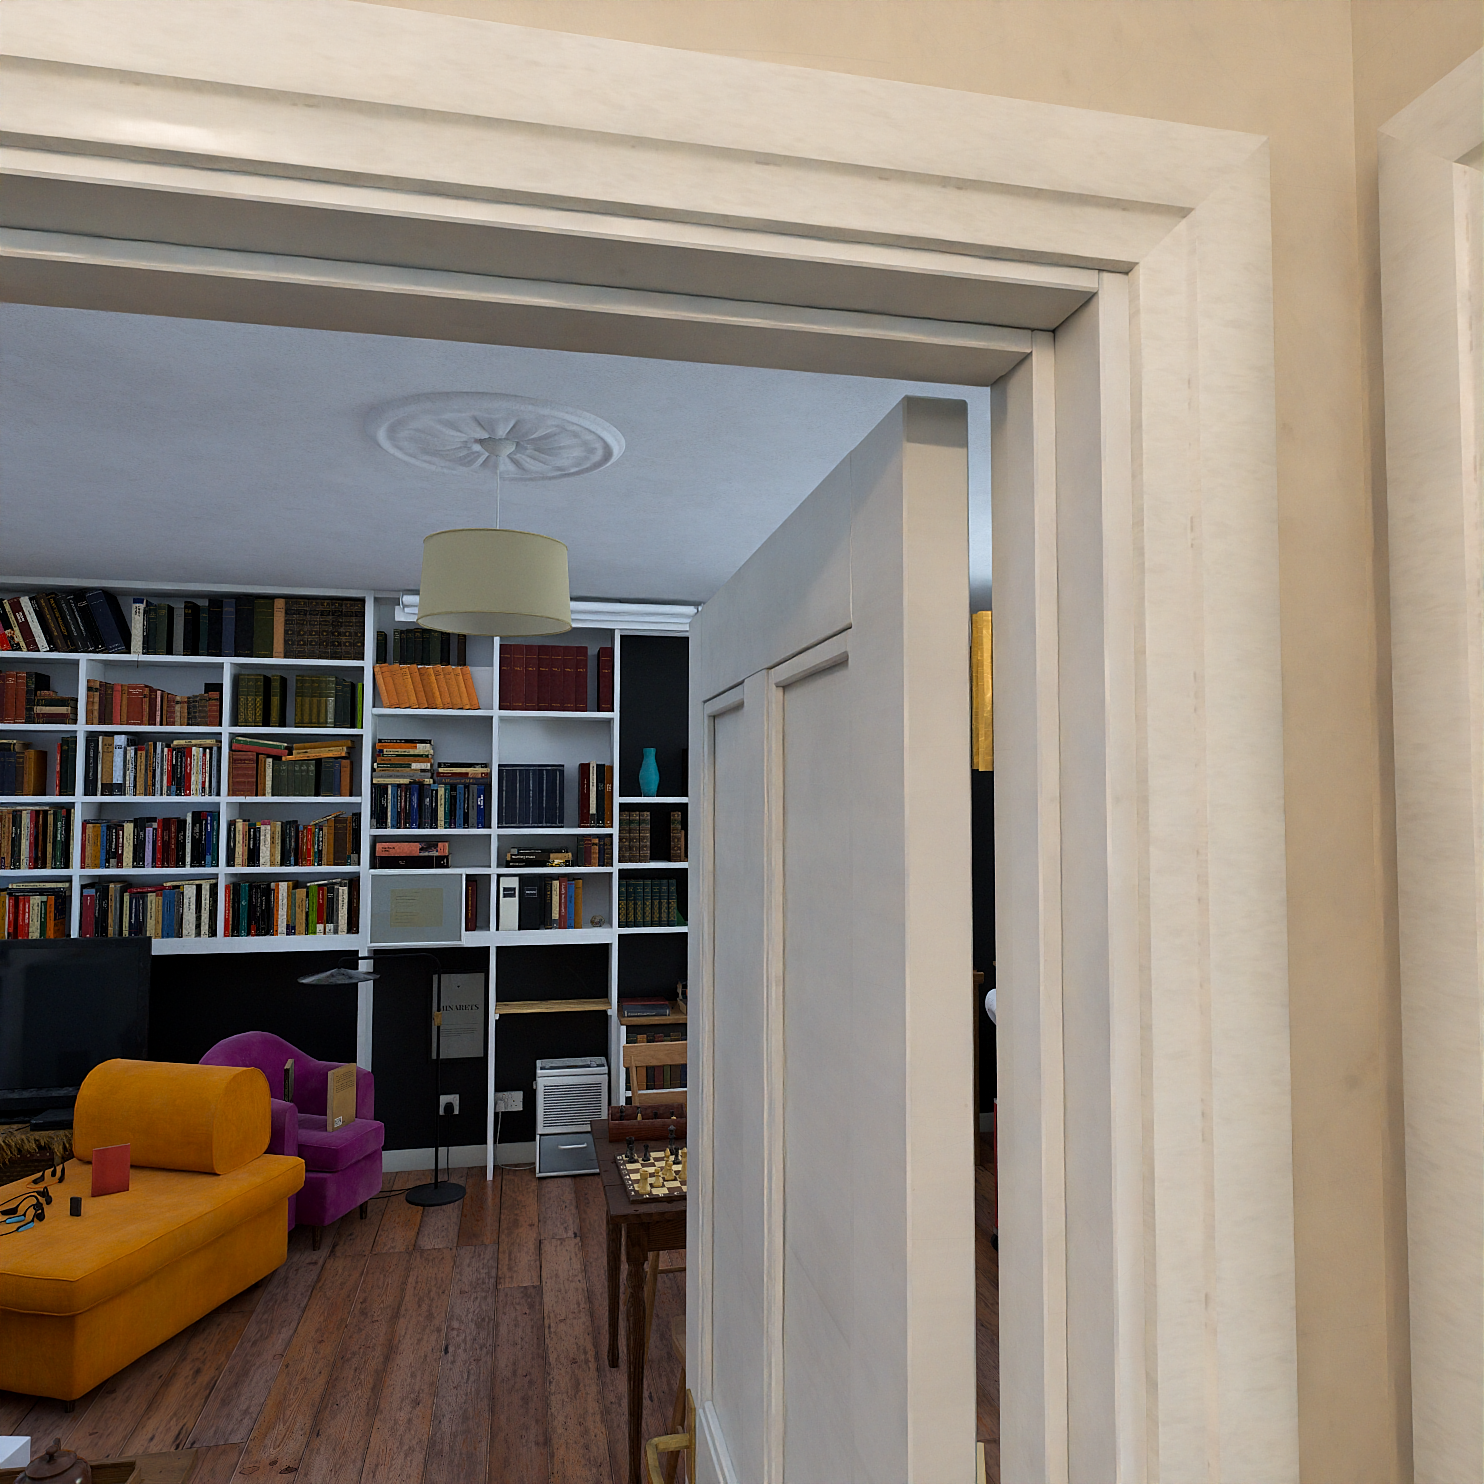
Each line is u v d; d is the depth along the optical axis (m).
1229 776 0.474
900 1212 0.595
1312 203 0.516
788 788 0.915
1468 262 0.447
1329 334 0.514
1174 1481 0.460
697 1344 1.255
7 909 4.598
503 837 5.246
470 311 0.485
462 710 5.015
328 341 2.254
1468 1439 0.434
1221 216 0.487
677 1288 3.857
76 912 4.640
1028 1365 0.521
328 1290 3.836
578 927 5.096
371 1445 2.918
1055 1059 0.513
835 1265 0.763
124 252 0.444
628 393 2.541
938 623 0.604
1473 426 0.444
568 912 5.090
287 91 0.407
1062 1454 0.504
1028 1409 0.521
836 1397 0.757
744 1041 1.013
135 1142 3.779
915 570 0.602
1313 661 0.504
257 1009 4.979
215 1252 3.548
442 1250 4.178
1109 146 0.476
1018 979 0.537
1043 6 0.491
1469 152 0.444
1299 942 0.495
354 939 4.869
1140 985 0.477
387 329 0.532
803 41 0.466
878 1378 0.628
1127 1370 0.468
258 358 2.341
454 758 5.216
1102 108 0.495
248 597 4.862
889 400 2.583
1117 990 0.475
